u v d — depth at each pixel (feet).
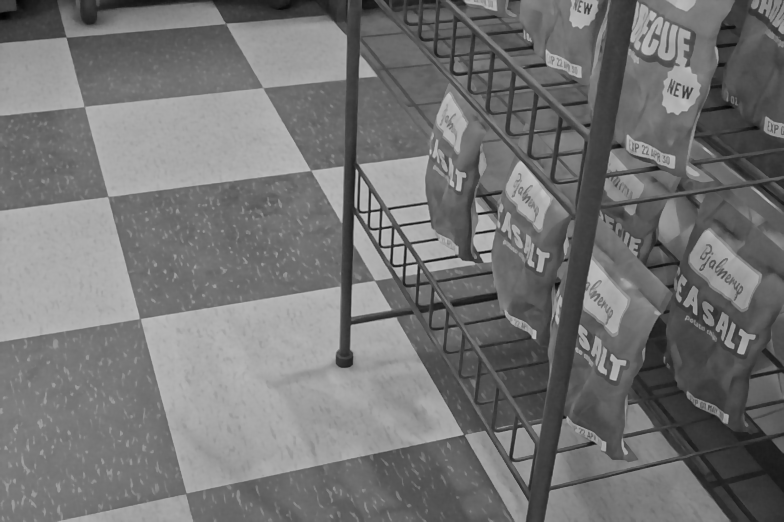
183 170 5.410
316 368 4.177
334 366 4.192
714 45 2.176
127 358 4.180
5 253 4.739
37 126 5.734
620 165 3.163
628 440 3.914
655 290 2.540
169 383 4.069
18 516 3.499
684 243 3.810
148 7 7.199
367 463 3.763
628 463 3.816
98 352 4.203
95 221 4.984
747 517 3.627
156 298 4.510
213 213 5.084
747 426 2.924
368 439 3.863
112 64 6.424
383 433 3.892
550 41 2.776
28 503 3.547
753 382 3.549
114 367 4.133
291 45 6.770
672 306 2.993
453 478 3.720
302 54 6.661
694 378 2.943
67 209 5.060
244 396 4.026
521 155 2.436
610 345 2.634
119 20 6.992
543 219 2.975
